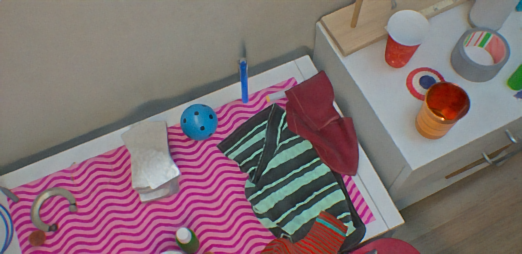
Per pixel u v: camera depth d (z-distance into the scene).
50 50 0.818
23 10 0.725
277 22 1.051
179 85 1.084
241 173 0.944
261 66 1.177
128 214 0.914
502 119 0.990
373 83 1.025
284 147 0.917
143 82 1.013
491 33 1.012
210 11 0.920
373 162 1.139
